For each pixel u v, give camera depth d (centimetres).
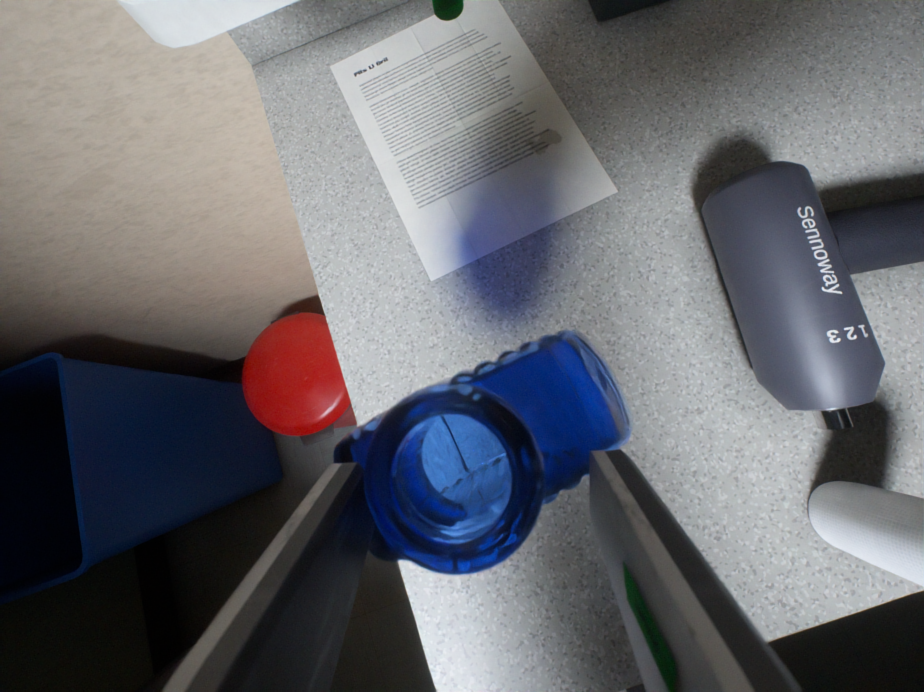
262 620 5.4
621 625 25.0
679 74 31.6
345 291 31.4
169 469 80.1
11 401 76.8
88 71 33.8
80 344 77.6
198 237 59.5
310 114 34.9
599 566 25.8
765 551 24.9
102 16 30.7
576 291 29.3
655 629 5.7
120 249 56.1
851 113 29.5
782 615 24.2
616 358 28.1
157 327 82.0
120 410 74.1
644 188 30.2
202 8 16.9
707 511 25.7
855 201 28.3
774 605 24.3
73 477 61.9
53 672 85.4
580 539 26.2
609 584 25.5
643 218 29.8
